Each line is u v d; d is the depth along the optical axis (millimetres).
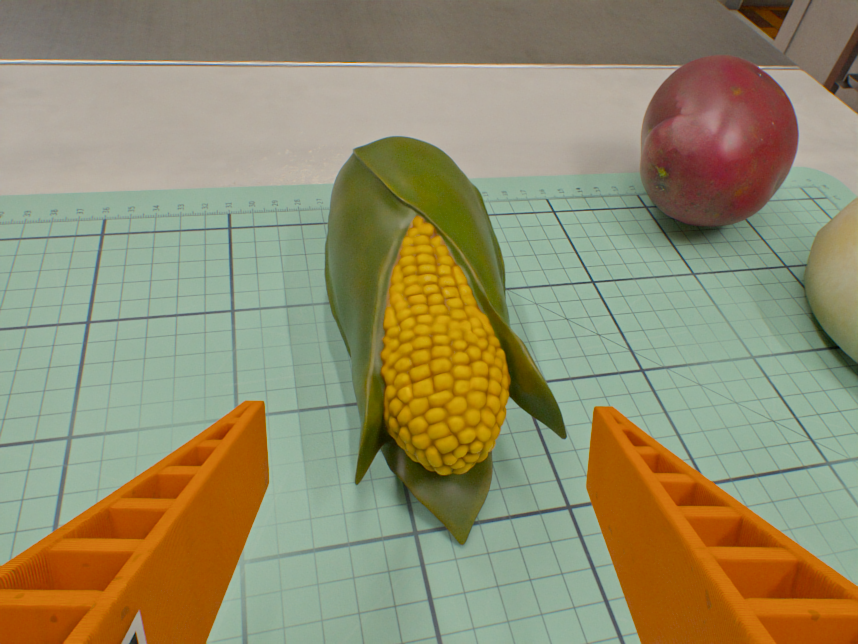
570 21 497
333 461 213
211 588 100
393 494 207
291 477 207
